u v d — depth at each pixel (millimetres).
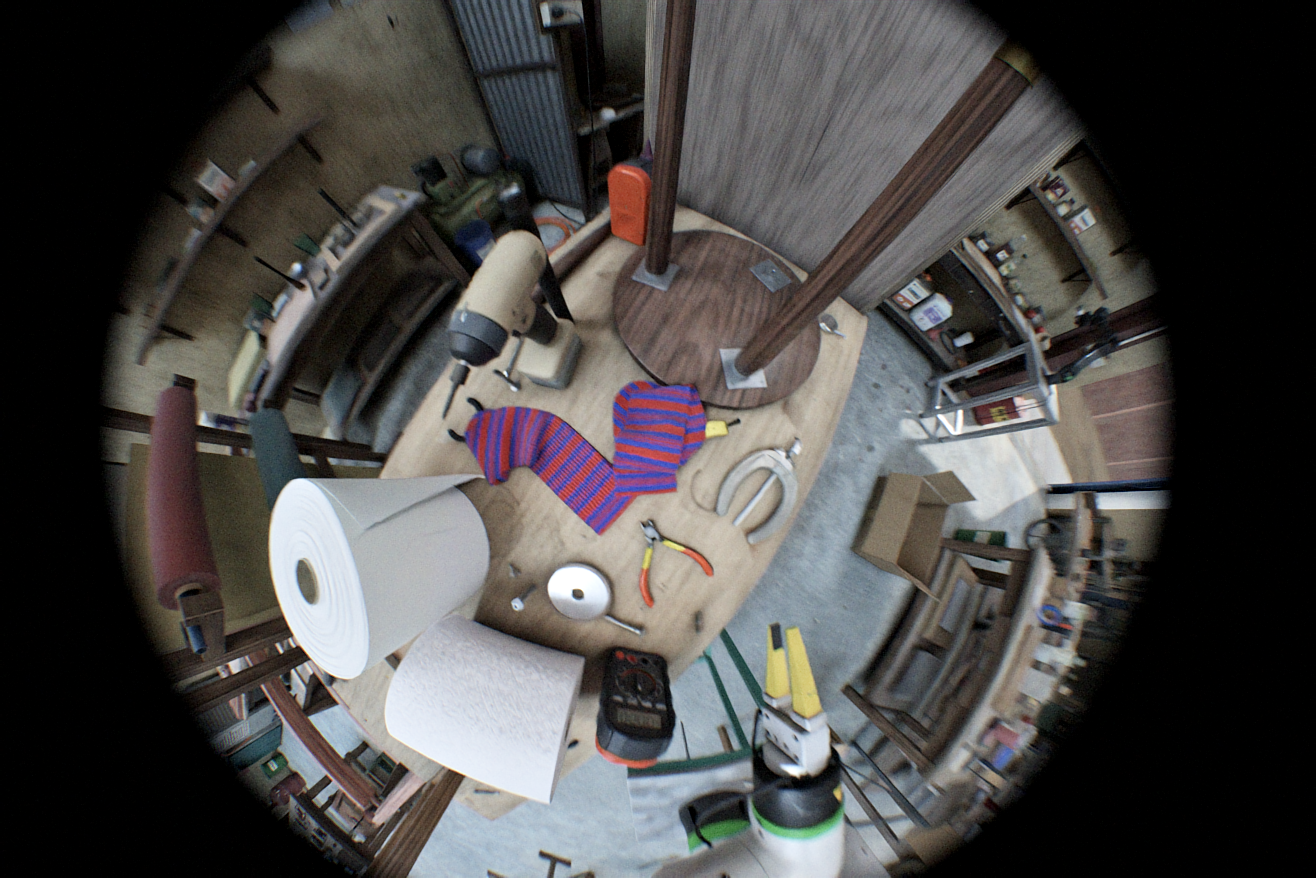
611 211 389
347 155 496
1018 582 385
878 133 156
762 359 293
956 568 783
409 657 161
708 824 147
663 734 155
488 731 128
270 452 360
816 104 173
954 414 1251
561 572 318
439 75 511
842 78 122
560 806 653
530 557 330
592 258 440
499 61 541
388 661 252
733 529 340
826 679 899
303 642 98
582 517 340
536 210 1582
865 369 1307
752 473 357
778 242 437
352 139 459
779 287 402
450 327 168
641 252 416
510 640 248
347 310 1021
